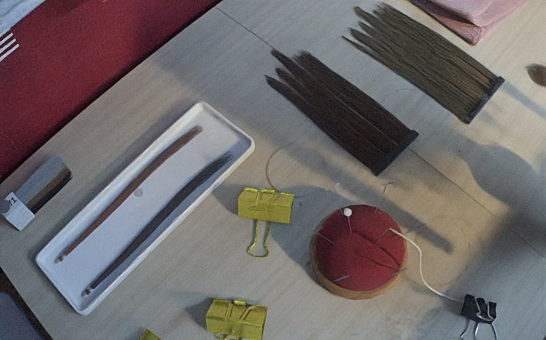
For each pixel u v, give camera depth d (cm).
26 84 52.6
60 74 55.8
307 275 49.7
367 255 45.5
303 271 49.9
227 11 65.3
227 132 56.7
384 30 62.9
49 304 49.2
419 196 52.9
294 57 61.4
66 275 50.1
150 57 62.5
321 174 54.5
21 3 44.4
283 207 50.3
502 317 46.7
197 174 54.6
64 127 58.6
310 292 49.0
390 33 62.4
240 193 53.9
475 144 55.3
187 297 49.2
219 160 54.9
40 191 52.4
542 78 58.2
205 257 51.0
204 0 66.9
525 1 63.5
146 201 53.5
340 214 48.3
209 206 53.4
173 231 52.3
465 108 56.9
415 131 55.6
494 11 61.7
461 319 47.0
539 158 54.2
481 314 45.6
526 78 59.0
